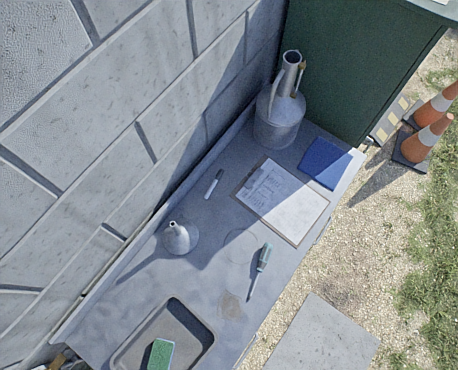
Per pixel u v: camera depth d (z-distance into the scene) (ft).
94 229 2.755
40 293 2.597
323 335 5.855
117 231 3.180
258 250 3.666
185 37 2.300
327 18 3.185
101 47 1.717
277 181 3.982
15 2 1.244
